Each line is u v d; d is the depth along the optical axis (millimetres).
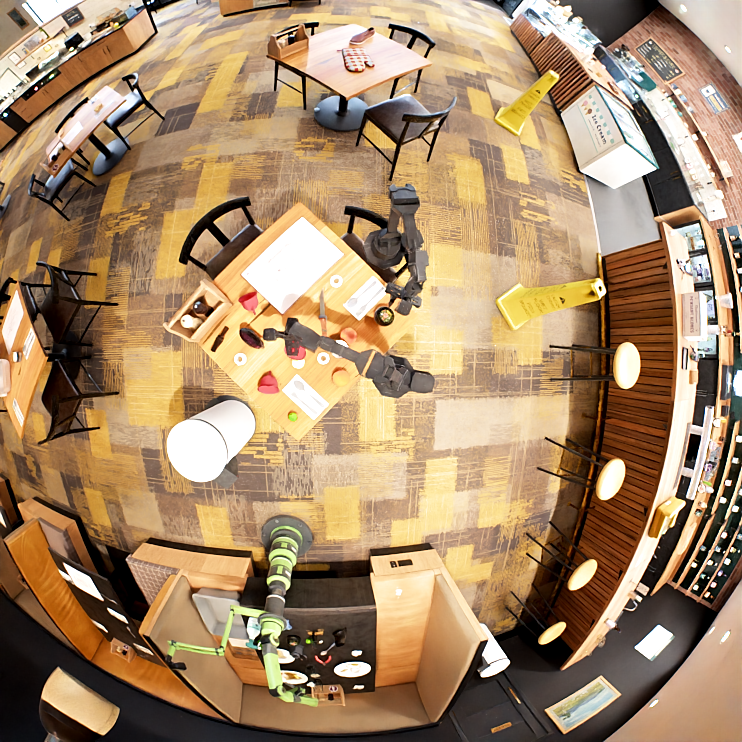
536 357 2374
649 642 1176
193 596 1439
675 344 1419
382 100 2038
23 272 1472
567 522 2580
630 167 1900
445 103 2132
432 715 1294
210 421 1401
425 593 1859
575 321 2438
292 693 838
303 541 2081
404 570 1922
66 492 1710
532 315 2043
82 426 1603
